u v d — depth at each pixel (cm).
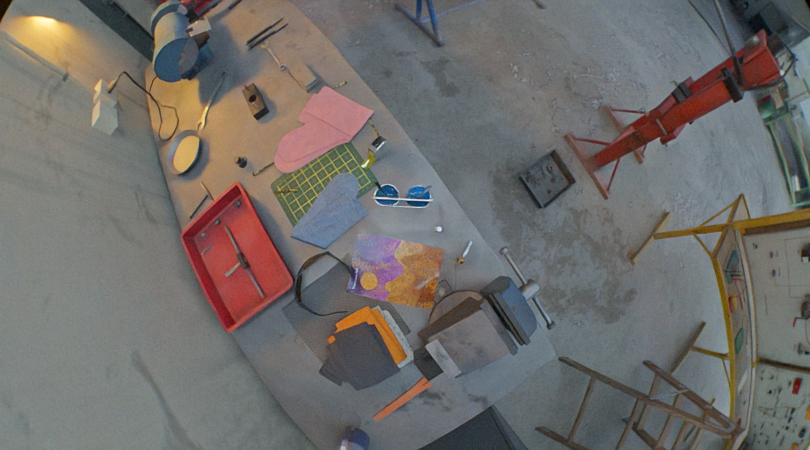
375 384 61.3
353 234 67.0
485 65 162.5
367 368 60.5
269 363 64.3
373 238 66.9
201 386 45.1
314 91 70.2
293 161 68.0
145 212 55.6
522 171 149.3
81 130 34.4
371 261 66.5
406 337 65.1
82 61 32.5
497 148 157.5
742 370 72.0
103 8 51.0
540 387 146.1
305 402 63.5
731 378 74.6
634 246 153.1
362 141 68.9
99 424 16.6
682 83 80.5
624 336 148.2
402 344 63.4
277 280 65.7
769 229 54.5
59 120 25.3
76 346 20.1
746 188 158.8
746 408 69.3
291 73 69.1
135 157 58.1
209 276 64.9
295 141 68.4
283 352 64.6
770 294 56.5
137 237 48.9
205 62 70.4
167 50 49.4
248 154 68.7
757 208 157.1
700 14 186.5
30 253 14.9
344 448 50.9
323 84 70.4
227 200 65.4
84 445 11.2
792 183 140.3
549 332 148.9
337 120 68.4
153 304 45.0
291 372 64.1
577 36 166.8
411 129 158.3
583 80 162.8
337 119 68.5
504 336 48.5
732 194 157.6
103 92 41.7
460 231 67.1
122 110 55.4
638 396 92.2
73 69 28.5
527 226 153.9
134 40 89.4
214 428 40.2
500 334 48.6
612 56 166.0
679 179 157.5
